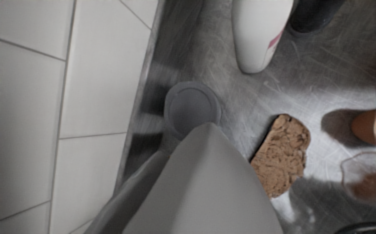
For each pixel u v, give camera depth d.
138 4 0.168
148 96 0.217
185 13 0.220
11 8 0.091
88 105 0.161
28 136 0.124
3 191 0.122
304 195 0.179
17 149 0.120
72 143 0.161
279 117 0.179
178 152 0.061
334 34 0.161
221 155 0.052
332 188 0.165
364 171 0.150
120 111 0.205
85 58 0.141
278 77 0.193
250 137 0.213
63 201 0.177
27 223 0.149
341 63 0.159
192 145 0.057
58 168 0.157
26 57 0.106
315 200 0.173
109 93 0.179
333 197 0.164
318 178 0.172
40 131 0.130
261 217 0.052
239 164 0.066
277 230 0.058
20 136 0.119
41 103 0.124
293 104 0.184
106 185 0.236
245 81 0.216
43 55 0.114
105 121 0.189
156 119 0.260
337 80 0.161
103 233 0.057
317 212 0.172
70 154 0.164
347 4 0.154
